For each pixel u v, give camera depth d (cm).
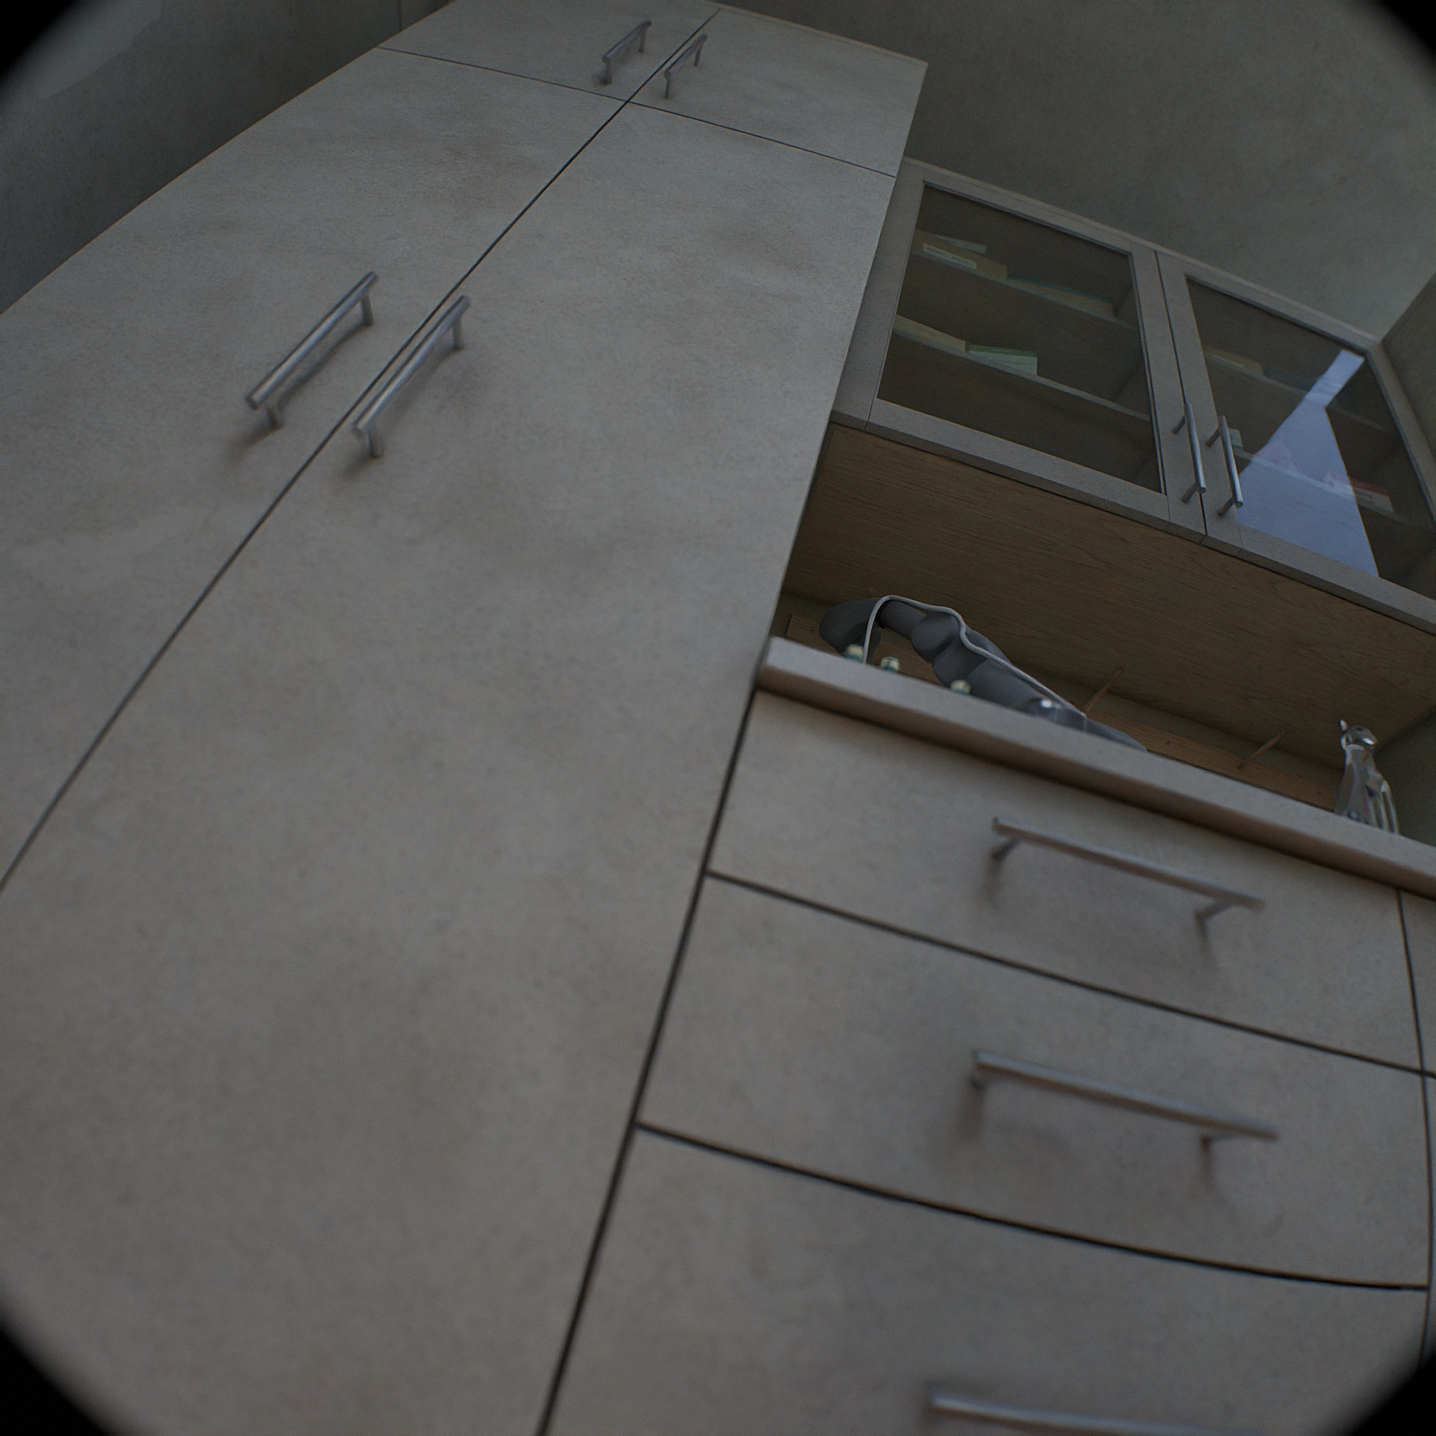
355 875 49.1
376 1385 35.9
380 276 80.2
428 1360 36.9
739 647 63.1
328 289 77.9
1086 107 176.3
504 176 94.5
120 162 126.2
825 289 92.0
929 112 186.5
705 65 123.6
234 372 69.7
